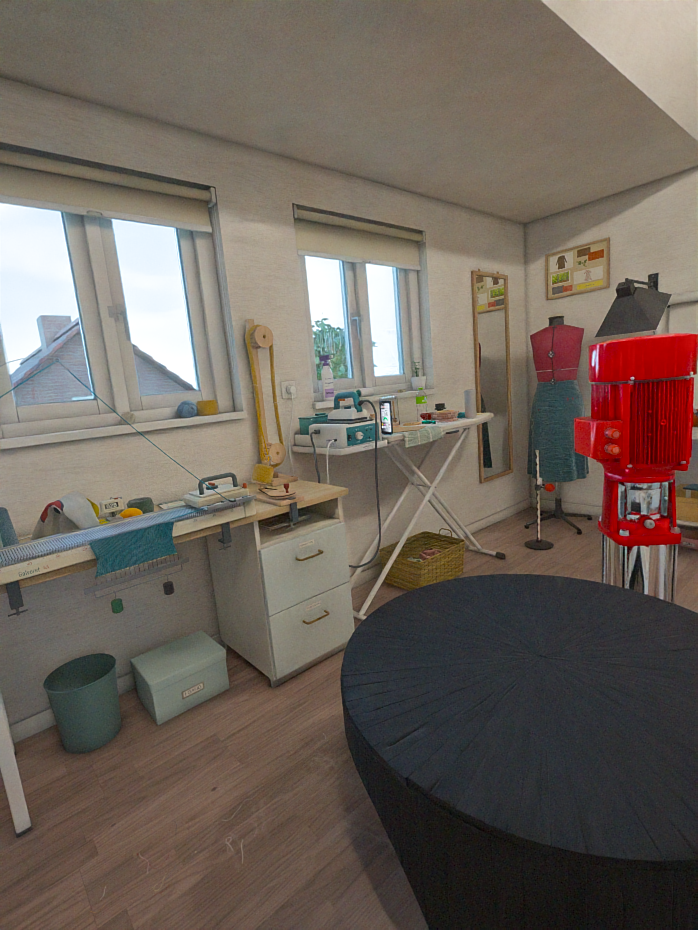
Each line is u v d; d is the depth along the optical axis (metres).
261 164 2.164
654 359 1.410
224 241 2.076
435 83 1.779
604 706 0.967
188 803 1.375
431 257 2.966
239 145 2.088
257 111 1.854
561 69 1.763
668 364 1.405
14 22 1.328
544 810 0.753
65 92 1.641
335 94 1.791
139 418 1.979
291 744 1.567
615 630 1.234
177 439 2.005
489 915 0.769
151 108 1.775
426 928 1.010
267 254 2.217
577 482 3.677
